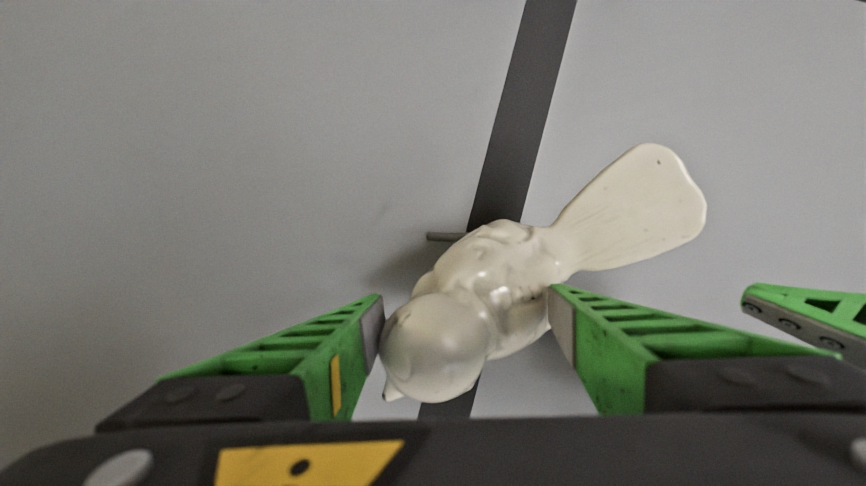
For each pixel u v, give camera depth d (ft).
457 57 0.645
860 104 0.660
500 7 0.648
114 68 0.632
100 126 0.630
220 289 0.631
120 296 0.627
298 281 0.634
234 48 0.637
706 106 0.653
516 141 0.644
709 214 0.651
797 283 0.653
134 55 0.633
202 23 0.636
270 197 0.635
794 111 0.657
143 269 0.629
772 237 0.653
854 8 0.662
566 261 0.427
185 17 0.636
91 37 0.632
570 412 0.641
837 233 0.655
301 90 0.639
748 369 0.177
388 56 0.643
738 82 0.655
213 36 0.637
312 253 0.635
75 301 0.626
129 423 0.182
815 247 0.654
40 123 0.628
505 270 0.400
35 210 0.626
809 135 0.657
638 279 0.647
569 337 0.324
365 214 0.638
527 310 0.388
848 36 0.661
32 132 0.628
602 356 0.254
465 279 0.376
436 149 0.642
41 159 0.628
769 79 0.657
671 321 0.251
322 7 0.641
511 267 0.407
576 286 0.644
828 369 0.171
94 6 0.633
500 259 0.398
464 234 0.624
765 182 0.654
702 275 0.649
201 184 0.633
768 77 0.657
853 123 0.659
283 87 0.638
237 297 0.632
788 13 0.659
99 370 0.625
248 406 0.184
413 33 0.644
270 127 0.637
